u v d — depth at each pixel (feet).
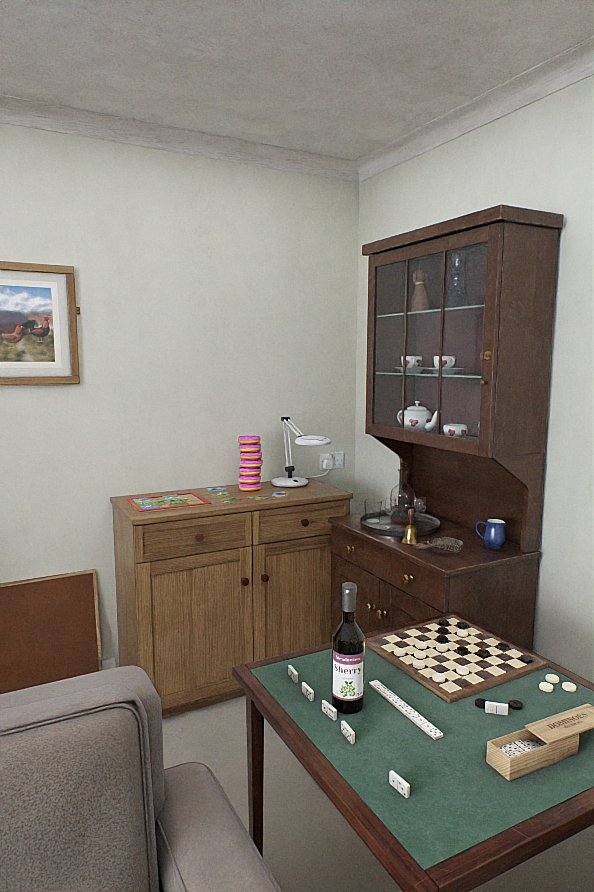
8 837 3.056
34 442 8.275
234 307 9.373
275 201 9.468
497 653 5.298
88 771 3.244
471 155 7.861
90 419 8.580
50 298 8.100
